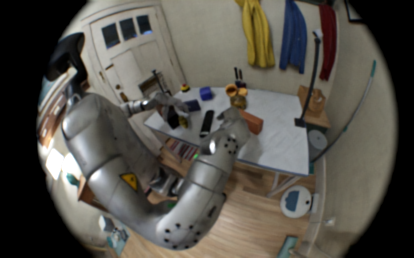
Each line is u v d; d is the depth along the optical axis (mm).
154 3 521
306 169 290
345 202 180
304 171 288
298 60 635
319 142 581
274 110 557
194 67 1359
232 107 265
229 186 949
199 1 576
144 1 391
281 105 577
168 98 430
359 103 234
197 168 126
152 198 928
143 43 786
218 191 116
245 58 987
